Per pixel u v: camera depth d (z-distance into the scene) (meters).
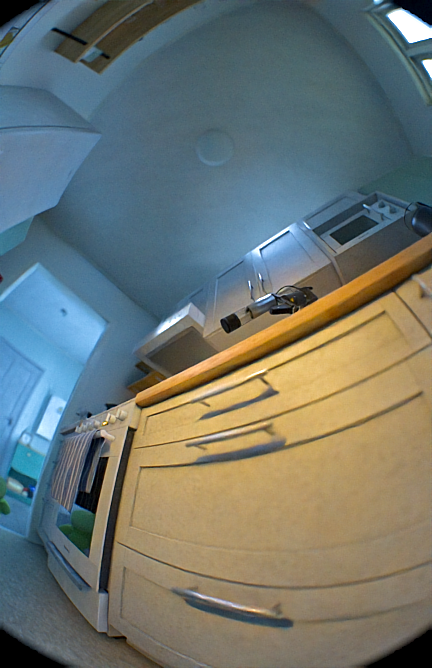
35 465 1.821
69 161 0.780
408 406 0.222
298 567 0.162
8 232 1.025
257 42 0.681
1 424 1.895
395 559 0.092
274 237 1.447
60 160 0.701
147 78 0.952
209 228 1.952
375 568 0.100
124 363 2.011
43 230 1.740
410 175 0.813
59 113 0.533
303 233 1.211
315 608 0.094
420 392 0.216
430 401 0.194
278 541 0.215
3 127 0.261
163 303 2.576
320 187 1.590
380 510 0.161
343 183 1.522
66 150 0.670
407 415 0.216
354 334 0.363
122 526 0.390
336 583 0.114
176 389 0.602
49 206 0.995
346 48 0.520
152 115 1.217
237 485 0.328
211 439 0.376
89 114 1.094
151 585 0.231
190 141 1.401
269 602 0.132
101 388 1.678
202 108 1.191
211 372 0.538
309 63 0.767
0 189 0.464
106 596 0.215
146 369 2.087
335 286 0.971
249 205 1.781
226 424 0.432
